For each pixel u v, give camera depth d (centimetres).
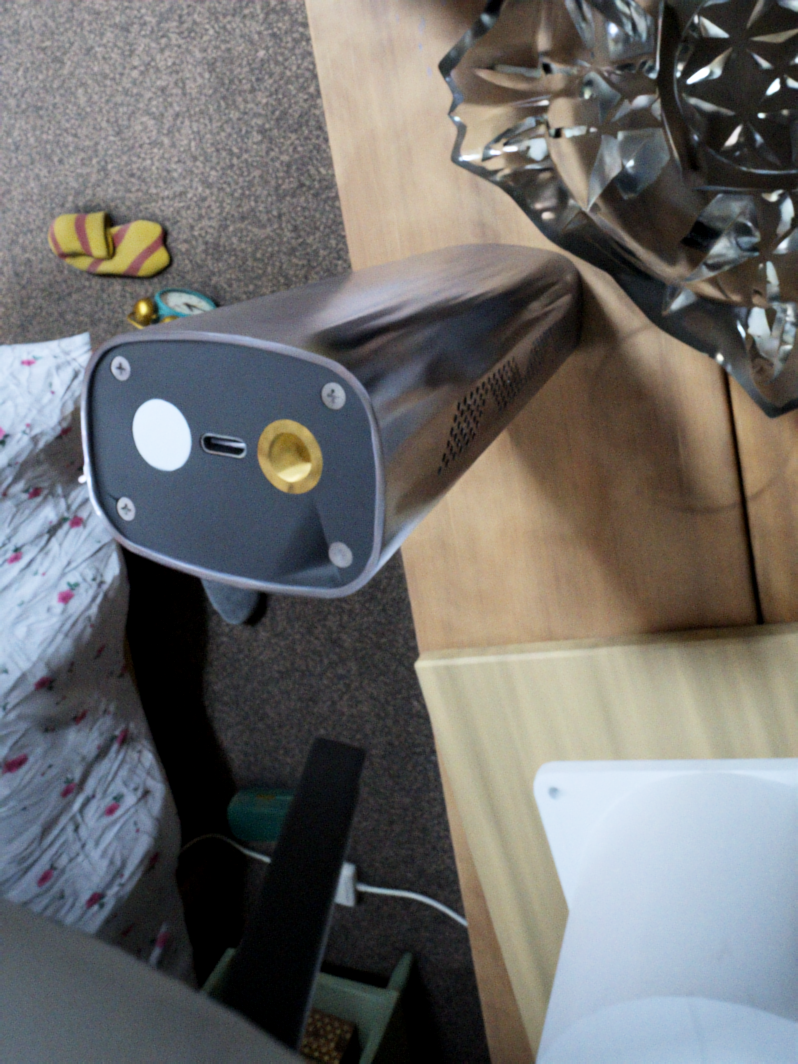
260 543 11.9
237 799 127.3
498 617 27.4
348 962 127.7
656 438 24.5
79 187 126.8
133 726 115.0
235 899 135.4
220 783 133.0
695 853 21.1
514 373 17.1
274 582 11.9
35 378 106.7
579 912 22.3
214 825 134.9
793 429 23.0
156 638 134.0
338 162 27.4
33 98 127.9
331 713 122.1
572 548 26.0
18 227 133.1
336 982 118.6
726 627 24.5
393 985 117.2
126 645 128.8
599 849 23.9
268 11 109.5
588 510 25.7
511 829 27.3
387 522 11.0
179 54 116.0
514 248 24.2
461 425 13.8
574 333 23.7
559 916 27.1
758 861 20.4
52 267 131.4
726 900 19.5
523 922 27.6
